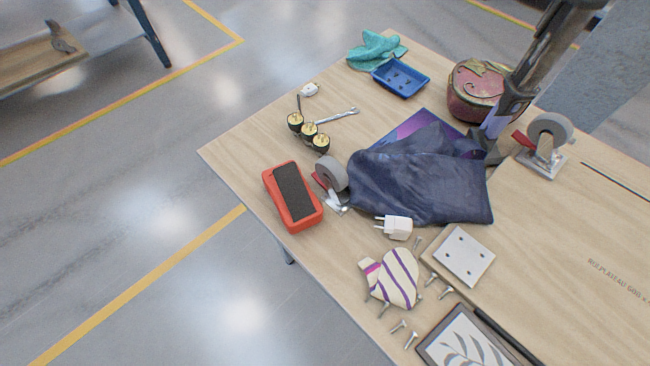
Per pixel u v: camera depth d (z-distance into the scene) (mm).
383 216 565
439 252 527
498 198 593
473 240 539
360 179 625
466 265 515
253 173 645
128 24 2029
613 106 725
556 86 789
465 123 721
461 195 548
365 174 627
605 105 736
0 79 1711
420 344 467
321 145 624
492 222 551
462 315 490
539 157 622
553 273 516
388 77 788
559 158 631
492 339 470
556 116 564
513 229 559
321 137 636
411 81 795
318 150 634
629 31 627
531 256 532
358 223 584
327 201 606
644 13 596
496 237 550
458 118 709
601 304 490
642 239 549
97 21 2047
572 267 522
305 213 547
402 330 486
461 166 564
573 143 689
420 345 467
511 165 635
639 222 567
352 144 687
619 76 683
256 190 622
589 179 617
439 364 454
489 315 482
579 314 482
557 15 425
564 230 558
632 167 654
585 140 694
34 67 1766
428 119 725
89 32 1981
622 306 489
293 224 537
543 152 611
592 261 527
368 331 485
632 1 598
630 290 501
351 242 564
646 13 594
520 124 720
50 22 1856
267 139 694
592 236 552
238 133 703
